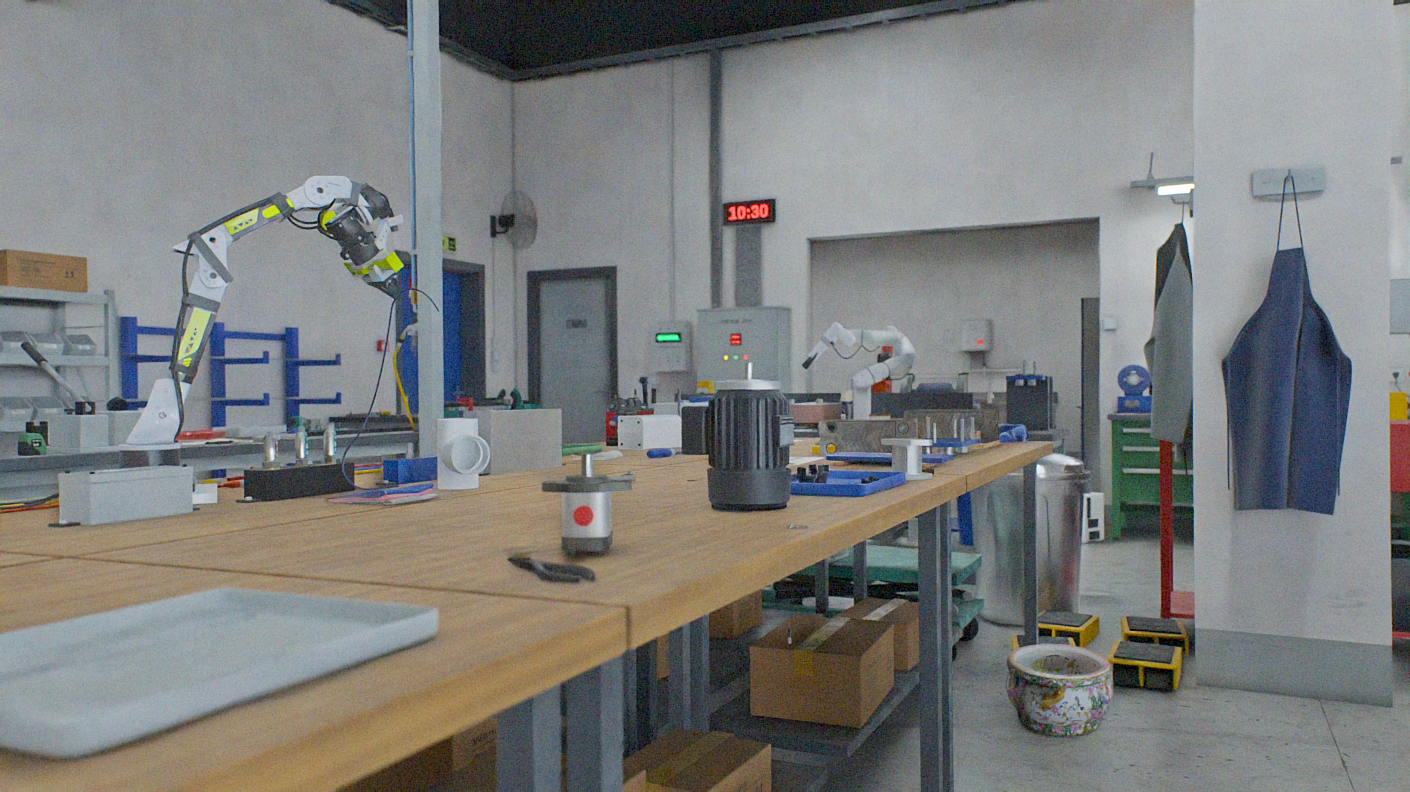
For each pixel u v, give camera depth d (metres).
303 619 0.876
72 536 1.433
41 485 3.322
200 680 0.697
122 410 3.618
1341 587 3.496
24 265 5.516
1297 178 3.525
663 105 9.346
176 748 0.578
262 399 7.354
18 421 5.404
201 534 1.436
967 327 11.513
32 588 1.057
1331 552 3.507
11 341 5.559
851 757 2.967
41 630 0.784
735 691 3.611
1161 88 7.628
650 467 2.584
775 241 8.903
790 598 4.216
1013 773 2.846
